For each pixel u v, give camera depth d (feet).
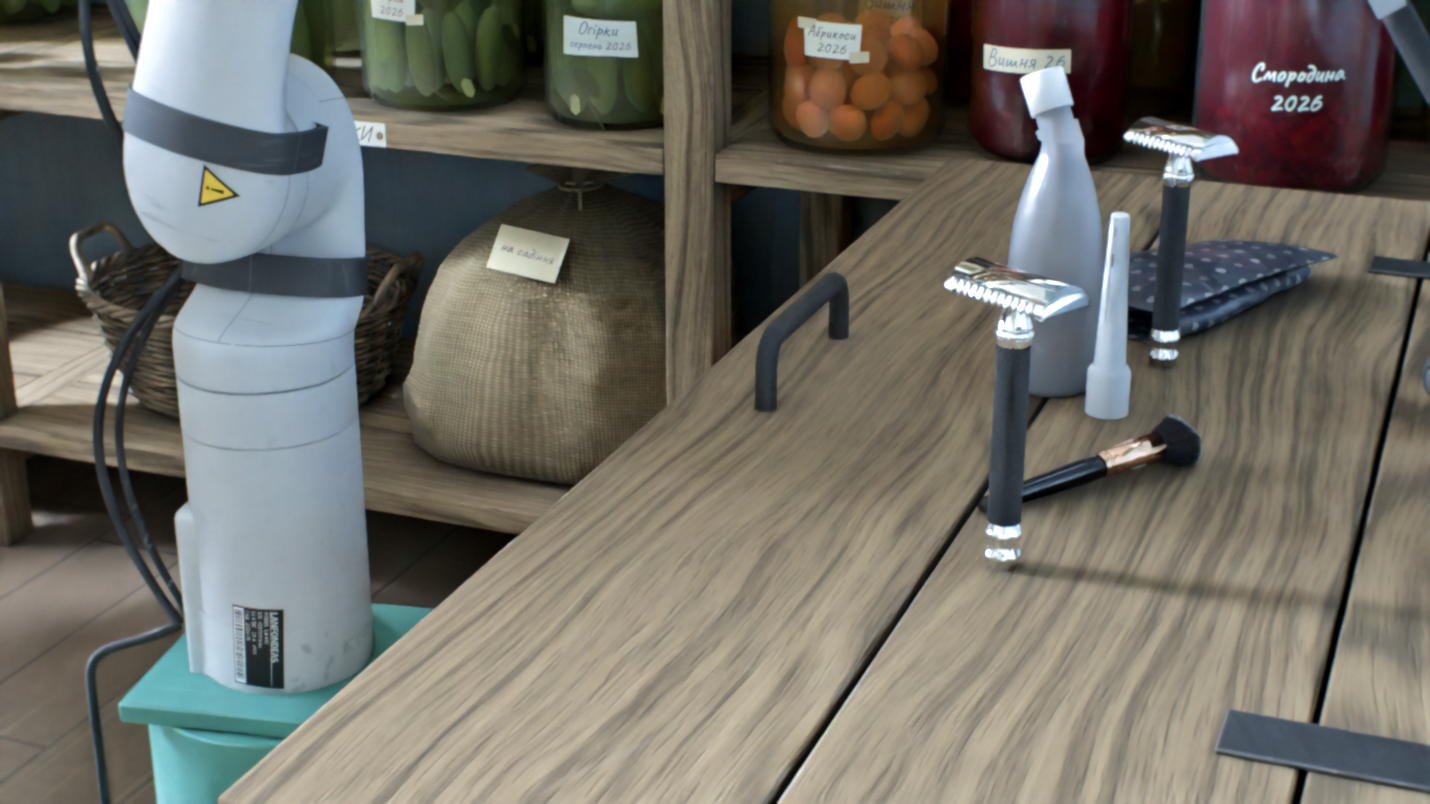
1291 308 4.005
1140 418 3.461
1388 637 2.726
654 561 2.941
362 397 7.077
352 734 2.489
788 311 3.555
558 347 6.284
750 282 7.326
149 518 7.369
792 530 3.040
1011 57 5.417
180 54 3.175
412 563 7.024
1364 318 3.949
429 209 7.710
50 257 8.449
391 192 7.745
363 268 3.511
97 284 7.182
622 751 2.453
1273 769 2.416
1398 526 3.055
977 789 2.375
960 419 3.456
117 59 6.837
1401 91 6.302
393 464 6.652
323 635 3.603
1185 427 3.223
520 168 7.509
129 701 3.589
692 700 2.567
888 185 5.507
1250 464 3.276
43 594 6.801
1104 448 3.338
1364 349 3.784
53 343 7.741
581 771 2.411
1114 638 2.723
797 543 2.998
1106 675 2.628
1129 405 3.517
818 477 3.225
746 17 6.995
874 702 2.563
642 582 2.878
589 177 6.502
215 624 3.604
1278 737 2.468
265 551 3.513
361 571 3.654
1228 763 2.428
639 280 6.297
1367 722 2.518
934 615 2.784
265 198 3.245
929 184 4.863
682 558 2.950
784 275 7.268
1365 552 2.971
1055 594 2.844
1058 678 2.621
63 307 8.139
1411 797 2.359
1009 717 2.529
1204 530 3.041
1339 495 3.162
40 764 5.803
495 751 2.452
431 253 7.772
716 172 5.678
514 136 5.870
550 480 6.466
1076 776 2.401
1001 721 2.519
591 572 2.907
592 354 6.251
